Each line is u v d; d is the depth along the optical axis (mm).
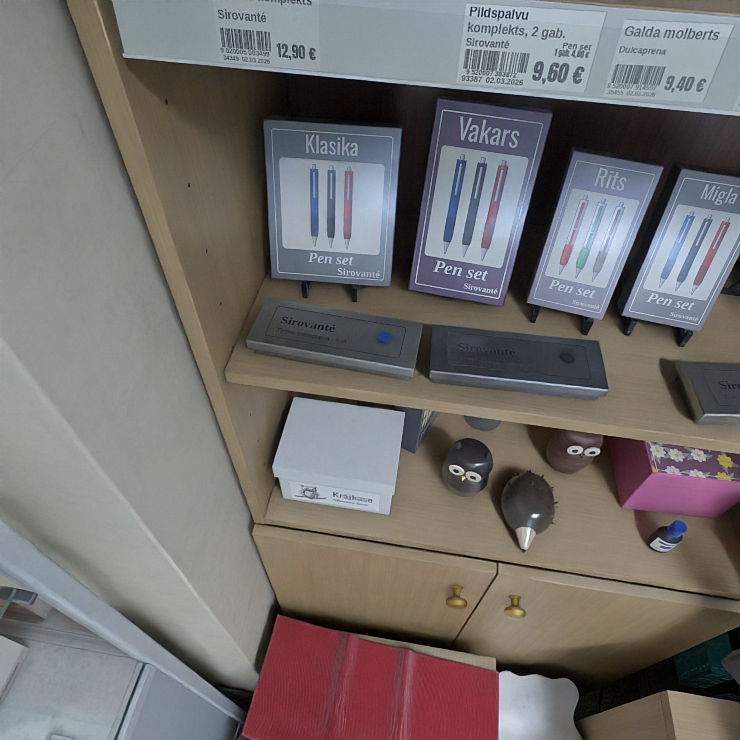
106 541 548
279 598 1062
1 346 299
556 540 791
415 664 994
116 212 387
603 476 863
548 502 773
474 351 537
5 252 290
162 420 505
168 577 619
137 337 439
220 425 603
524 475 803
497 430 915
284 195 558
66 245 338
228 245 511
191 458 587
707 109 276
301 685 970
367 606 1010
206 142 433
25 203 299
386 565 820
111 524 504
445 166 527
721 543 796
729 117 585
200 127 419
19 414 358
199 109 413
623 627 876
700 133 602
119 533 521
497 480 853
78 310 359
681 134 606
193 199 424
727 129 594
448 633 1071
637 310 578
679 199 514
